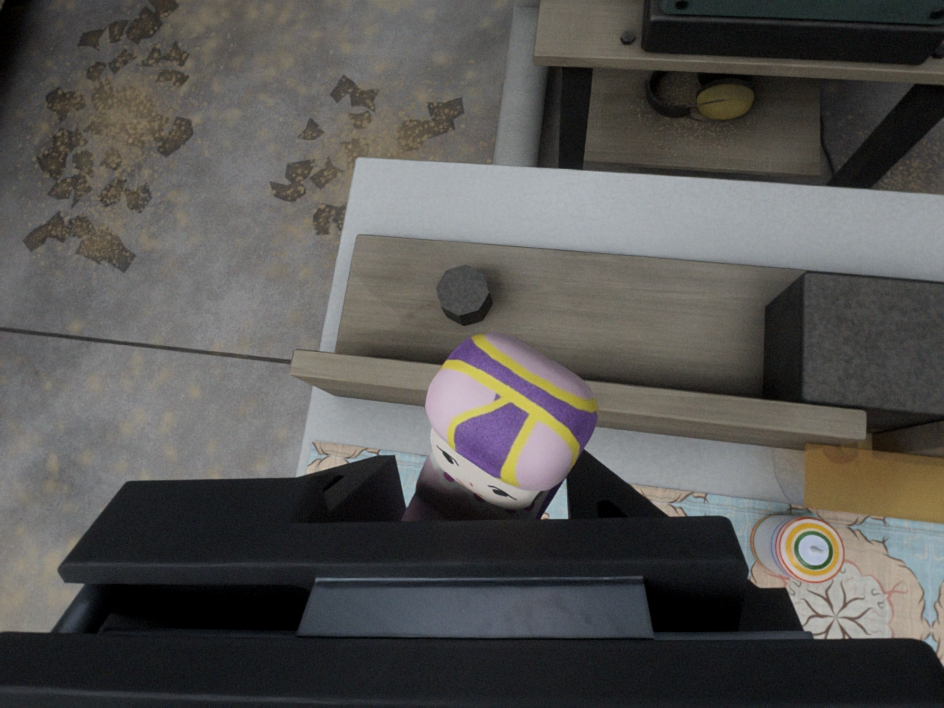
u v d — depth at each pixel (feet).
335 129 5.190
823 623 1.356
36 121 5.606
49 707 0.216
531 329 1.547
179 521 0.278
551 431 0.238
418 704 0.195
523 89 4.508
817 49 2.119
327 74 5.334
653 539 0.242
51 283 5.170
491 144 4.981
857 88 4.723
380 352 1.580
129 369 4.892
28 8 5.961
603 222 1.647
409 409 1.589
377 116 5.171
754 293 1.502
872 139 2.824
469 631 0.225
